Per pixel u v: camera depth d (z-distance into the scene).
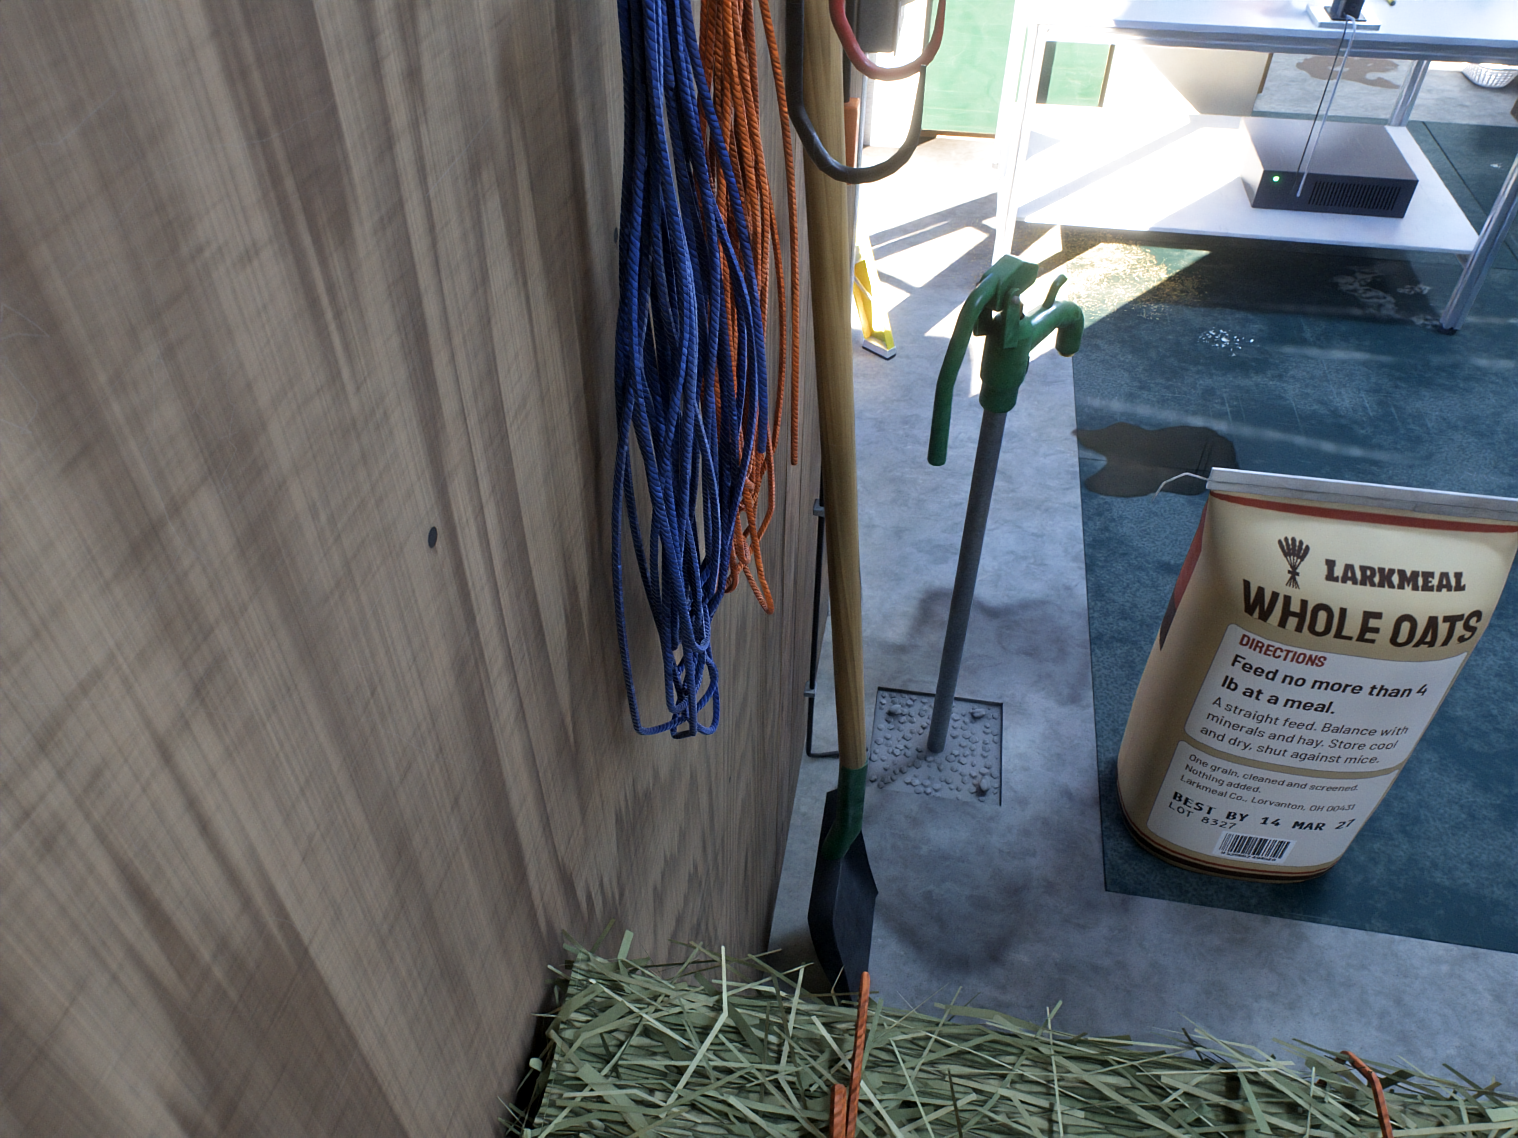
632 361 0.416
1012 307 1.417
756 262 0.530
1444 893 1.851
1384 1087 0.458
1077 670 2.216
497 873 0.409
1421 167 3.413
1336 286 3.346
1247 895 1.849
